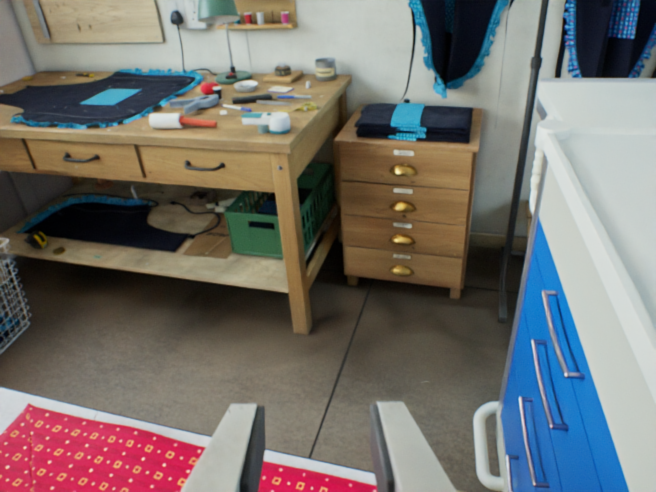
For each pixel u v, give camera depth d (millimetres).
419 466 106
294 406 1681
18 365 1905
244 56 2219
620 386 556
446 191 1821
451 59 1900
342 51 2093
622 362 554
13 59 2428
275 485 491
